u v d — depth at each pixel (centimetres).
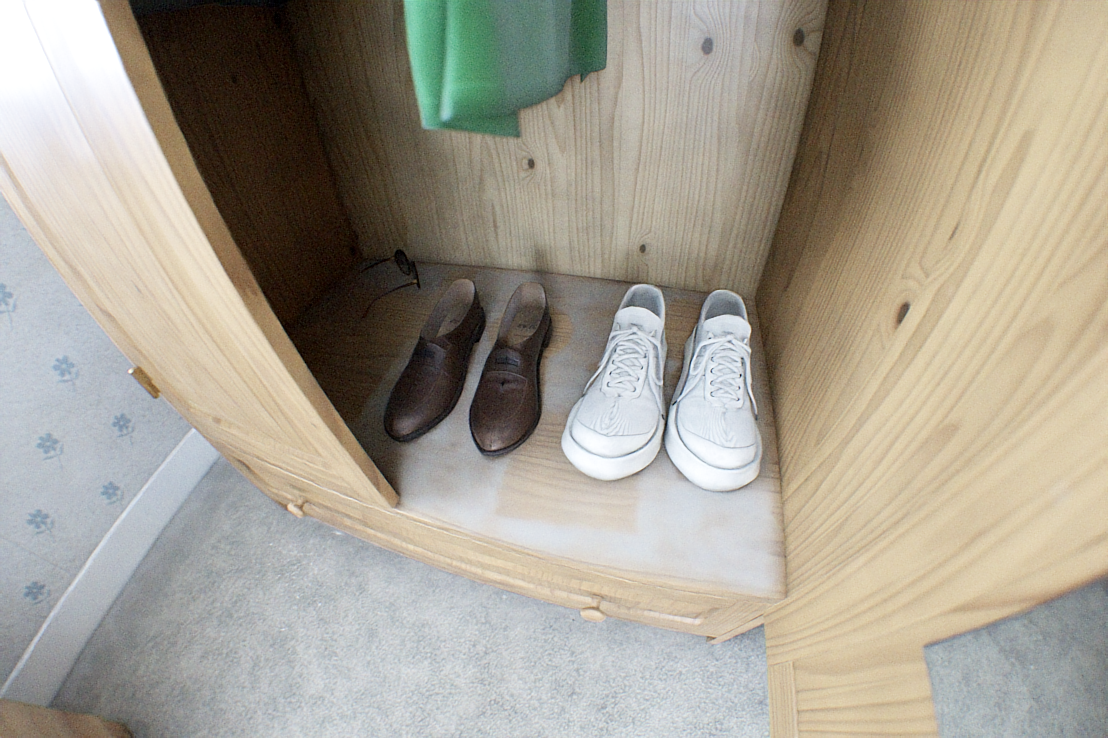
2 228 34.9
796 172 51.5
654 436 46.1
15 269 38.2
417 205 76.7
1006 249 14.5
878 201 28.5
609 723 49.5
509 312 62.3
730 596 36.4
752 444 42.3
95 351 55.0
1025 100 12.0
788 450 43.9
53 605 44.1
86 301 33.9
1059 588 8.0
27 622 38.4
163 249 21.5
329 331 70.2
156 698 45.3
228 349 28.7
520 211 72.3
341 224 81.6
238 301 22.2
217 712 46.1
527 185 68.2
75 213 21.3
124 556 60.3
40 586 42.2
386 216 80.5
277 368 27.0
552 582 48.1
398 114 63.3
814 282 42.8
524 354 53.8
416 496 45.5
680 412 47.4
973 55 15.2
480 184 70.2
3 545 36.7
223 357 29.5
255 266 62.1
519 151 63.9
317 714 48.8
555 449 49.9
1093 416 7.9
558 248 76.0
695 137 54.9
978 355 16.4
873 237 29.4
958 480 14.1
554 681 54.6
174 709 44.7
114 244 22.5
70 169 17.6
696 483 43.2
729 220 62.6
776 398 51.6
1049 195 11.5
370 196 77.7
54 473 47.4
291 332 70.8
